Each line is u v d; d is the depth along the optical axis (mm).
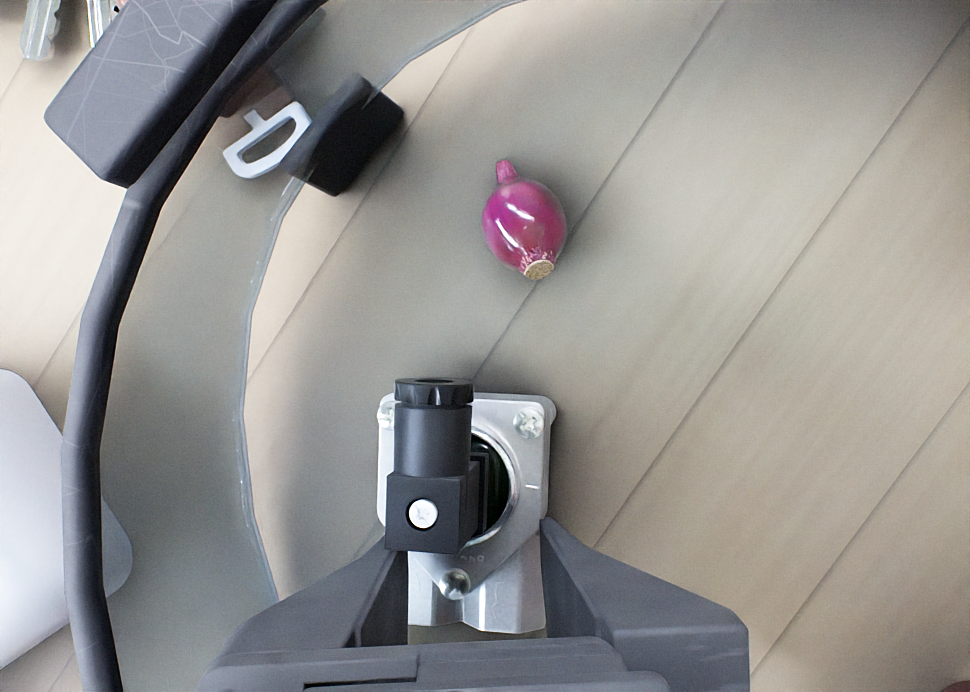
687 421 243
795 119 236
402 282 253
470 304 250
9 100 266
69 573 154
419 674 140
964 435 234
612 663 141
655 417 245
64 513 153
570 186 245
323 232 255
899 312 235
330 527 259
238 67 145
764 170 238
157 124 143
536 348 248
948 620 237
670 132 241
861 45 233
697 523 244
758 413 241
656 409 244
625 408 246
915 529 237
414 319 253
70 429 152
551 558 204
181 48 140
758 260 239
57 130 146
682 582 246
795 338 239
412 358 253
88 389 152
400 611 204
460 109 248
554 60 244
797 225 237
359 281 254
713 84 238
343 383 256
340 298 255
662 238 242
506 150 247
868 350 236
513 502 223
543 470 228
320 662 142
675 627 150
